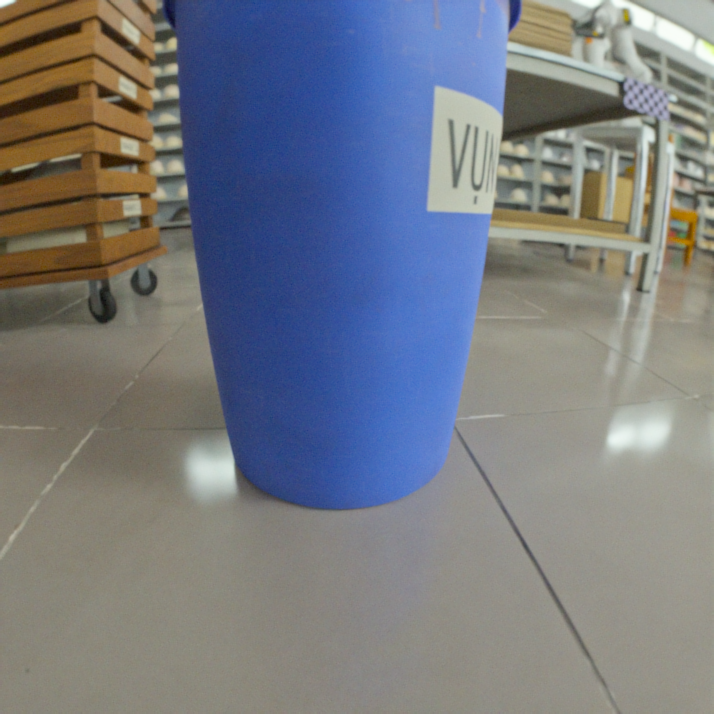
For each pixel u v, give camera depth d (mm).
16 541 258
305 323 257
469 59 206
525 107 1535
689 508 297
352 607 240
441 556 280
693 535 265
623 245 1201
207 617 227
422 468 339
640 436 418
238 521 312
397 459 316
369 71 191
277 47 187
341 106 199
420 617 232
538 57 938
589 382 562
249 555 280
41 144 631
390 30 181
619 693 160
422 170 223
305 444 300
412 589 253
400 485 331
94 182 680
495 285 1227
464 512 324
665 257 3070
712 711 126
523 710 165
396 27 181
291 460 311
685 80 3675
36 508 298
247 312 269
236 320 278
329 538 299
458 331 299
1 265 712
